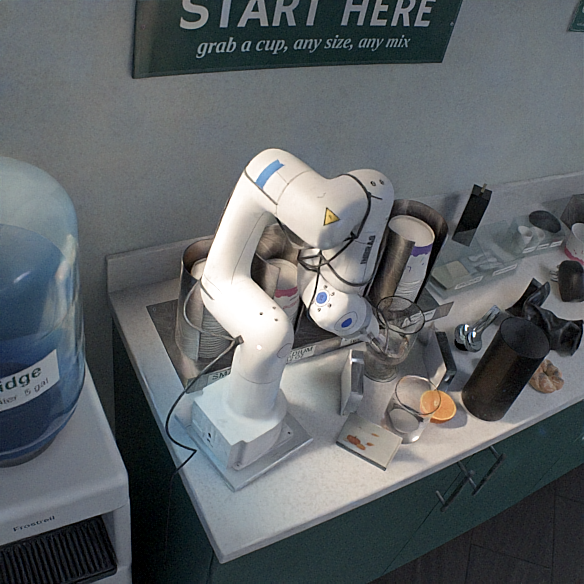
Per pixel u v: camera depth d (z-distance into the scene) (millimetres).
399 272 1304
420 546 1721
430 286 1479
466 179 1631
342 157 1358
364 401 1201
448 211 1654
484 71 1378
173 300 1288
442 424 1195
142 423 1298
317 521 1027
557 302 1532
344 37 1122
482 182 1676
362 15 1105
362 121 1311
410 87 1307
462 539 2005
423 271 1344
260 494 1021
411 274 1325
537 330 1149
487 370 1152
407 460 1122
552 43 1418
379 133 1360
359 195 817
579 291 1497
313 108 1224
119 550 1080
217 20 981
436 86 1341
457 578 1900
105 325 1363
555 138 1701
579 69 1536
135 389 1285
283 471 1060
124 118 1041
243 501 1006
